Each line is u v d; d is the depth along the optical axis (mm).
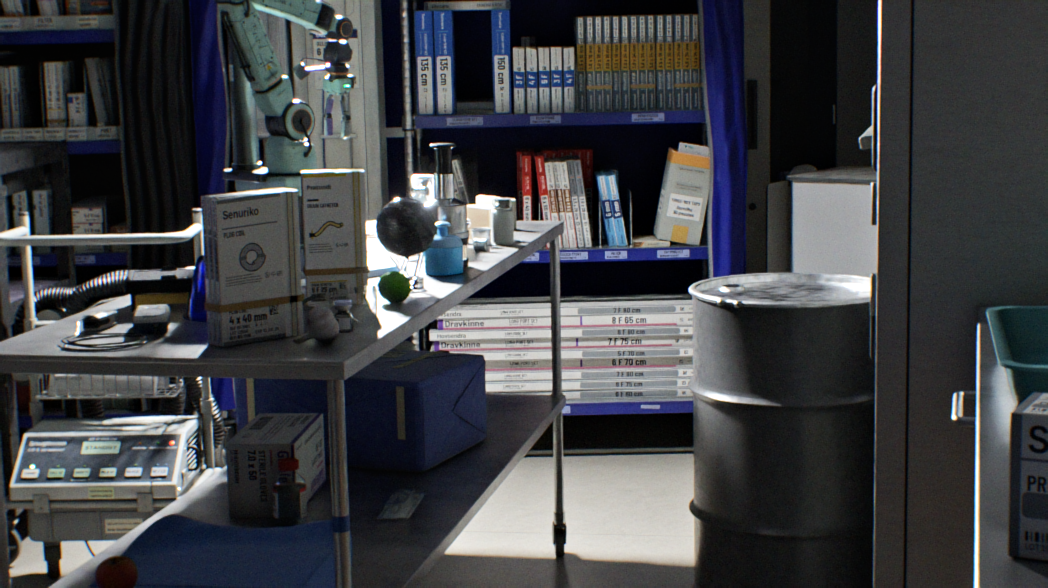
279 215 2747
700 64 5291
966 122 2404
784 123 8138
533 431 4022
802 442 3871
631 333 5425
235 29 3339
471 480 3600
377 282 3107
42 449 4075
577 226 5362
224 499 3495
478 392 3879
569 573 4348
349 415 3688
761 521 3922
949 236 2434
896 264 2458
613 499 5014
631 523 4770
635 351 5431
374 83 5321
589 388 5449
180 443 4076
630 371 5448
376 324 2886
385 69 5871
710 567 4042
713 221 5282
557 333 4362
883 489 2513
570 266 5985
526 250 3892
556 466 4417
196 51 5189
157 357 2636
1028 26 2364
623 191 5946
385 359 3853
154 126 5202
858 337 3869
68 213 4855
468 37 5859
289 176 3409
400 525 3286
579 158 5380
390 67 5870
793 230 5337
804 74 8103
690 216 5340
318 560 3065
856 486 3922
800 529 3901
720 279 4210
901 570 2525
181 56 5201
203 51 5183
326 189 3055
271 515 3357
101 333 2822
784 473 3888
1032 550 1287
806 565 3916
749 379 3884
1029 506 1283
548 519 4826
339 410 2603
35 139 5266
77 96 5279
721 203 5278
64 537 4057
